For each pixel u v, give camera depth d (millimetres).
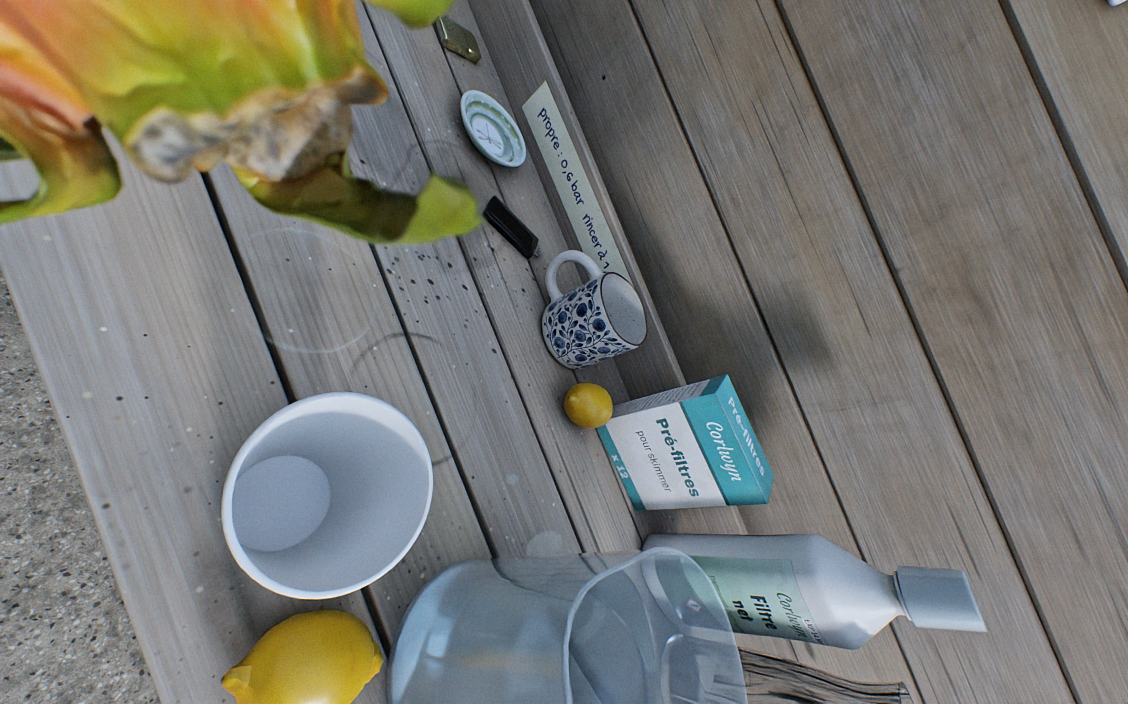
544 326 440
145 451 201
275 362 266
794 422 461
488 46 556
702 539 419
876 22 348
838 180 389
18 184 198
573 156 514
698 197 470
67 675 628
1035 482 352
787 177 413
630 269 502
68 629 641
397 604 261
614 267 514
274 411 246
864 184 377
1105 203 298
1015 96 311
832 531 463
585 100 528
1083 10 285
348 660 197
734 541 398
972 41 318
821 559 337
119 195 225
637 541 459
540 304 465
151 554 192
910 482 408
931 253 360
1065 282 317
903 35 340
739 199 445
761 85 409
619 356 540
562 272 518
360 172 343
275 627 197
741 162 435
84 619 655
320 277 291
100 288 208
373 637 247
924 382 384
